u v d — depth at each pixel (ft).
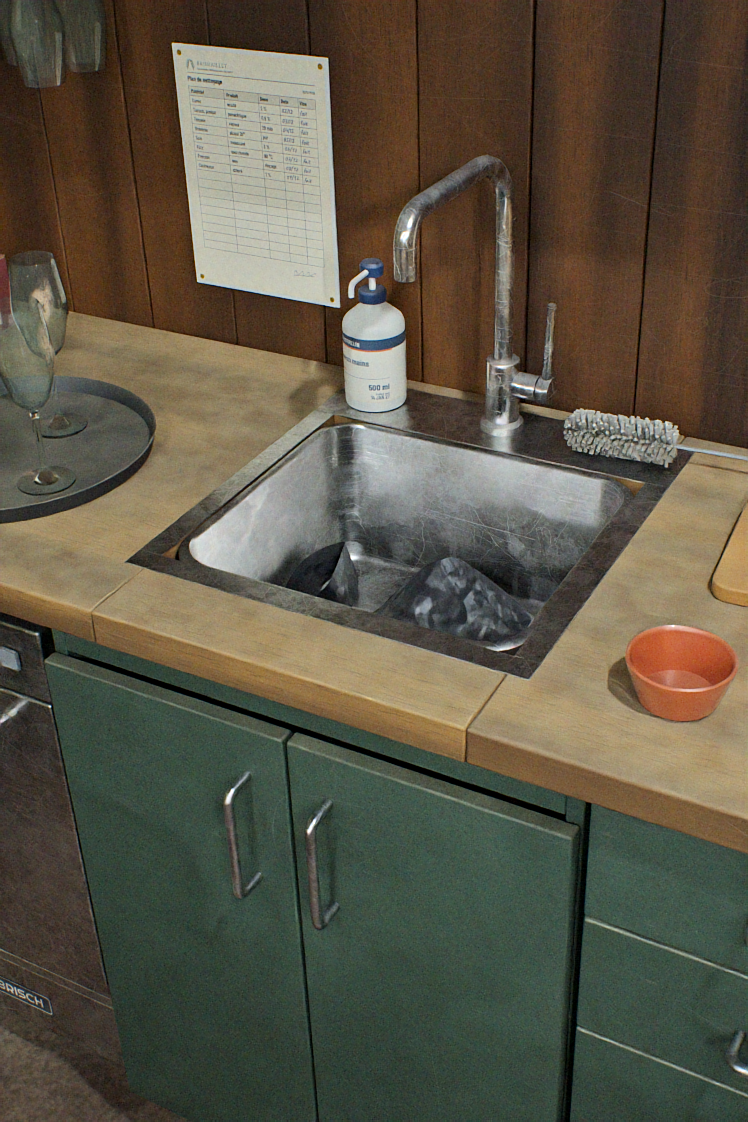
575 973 4.424
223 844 4.846
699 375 5.216
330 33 5.254
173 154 5.877
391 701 4.032
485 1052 4.714
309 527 5.528
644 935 4.069
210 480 5.167
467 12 4.954
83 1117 6.382
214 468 5.243
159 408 5.686
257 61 5.445
